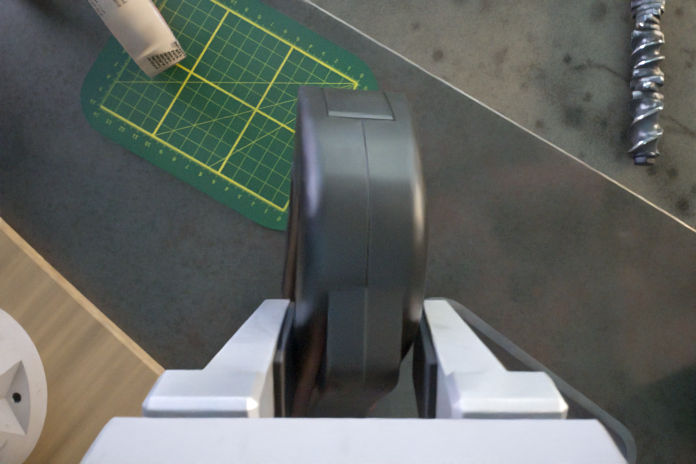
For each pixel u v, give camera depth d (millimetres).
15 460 352
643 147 1214
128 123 399
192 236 398
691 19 1297
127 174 400
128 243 397
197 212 399
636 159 1231
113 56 402
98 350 379
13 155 399
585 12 1291
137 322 394
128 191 399
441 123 406
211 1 406
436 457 83
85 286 395
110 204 398
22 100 401
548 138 1273
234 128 401
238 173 399
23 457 365
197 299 396
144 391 378
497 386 103
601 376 398
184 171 398
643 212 405
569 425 90
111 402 377
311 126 138
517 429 89
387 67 408
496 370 117
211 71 403
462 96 408
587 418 381
